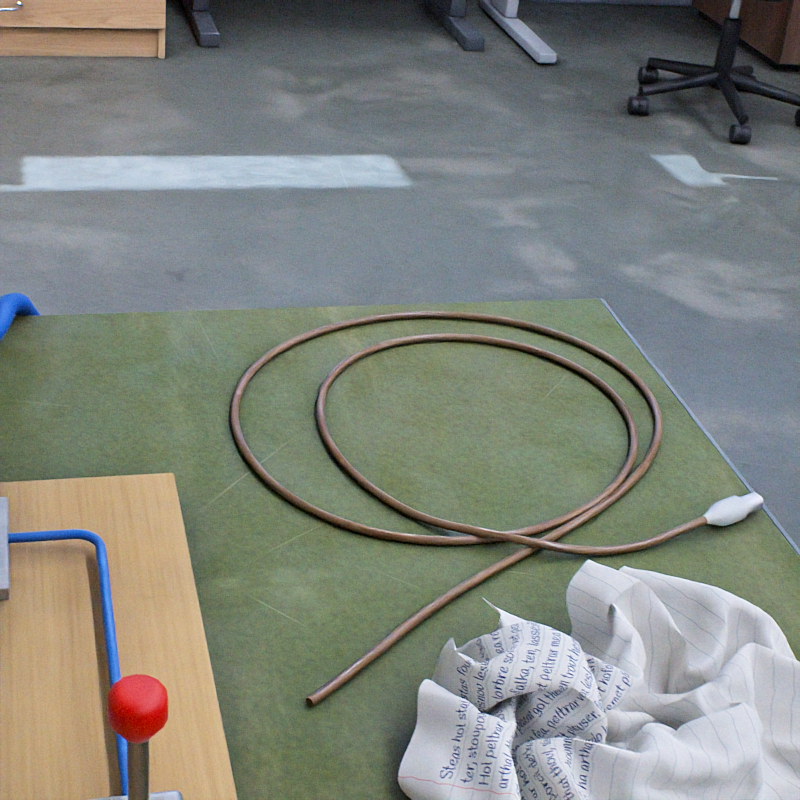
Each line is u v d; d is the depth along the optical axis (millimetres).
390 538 604
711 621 532
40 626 515
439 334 765
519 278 2949
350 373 727
